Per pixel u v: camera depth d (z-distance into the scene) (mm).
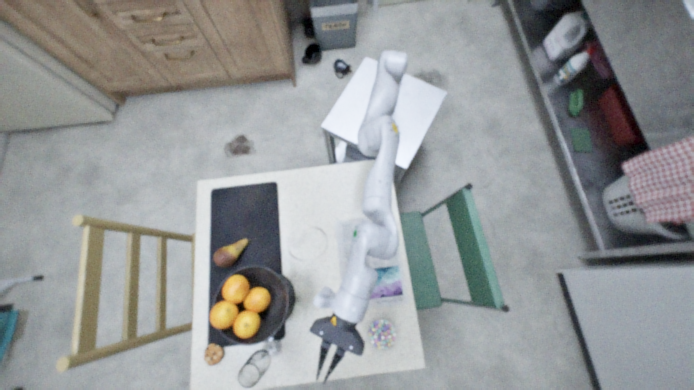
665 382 1085
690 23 1006
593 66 1781
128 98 2015
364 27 2155
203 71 1777
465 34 2118
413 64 2052
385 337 860
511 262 1650
